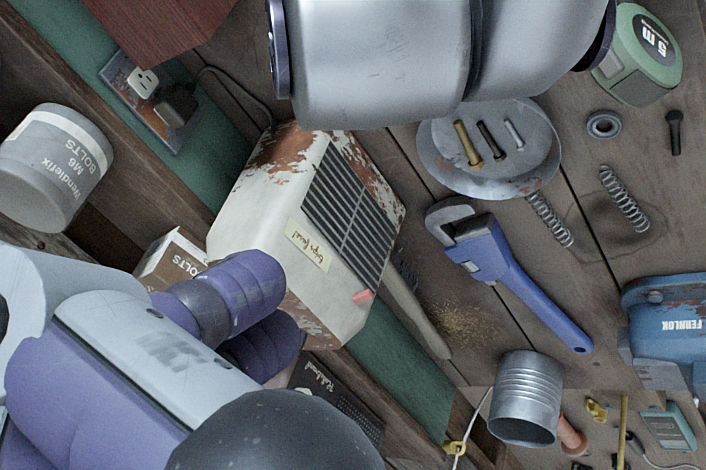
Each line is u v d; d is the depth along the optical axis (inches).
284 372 33.41
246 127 31.22
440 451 41.80
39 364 2.64
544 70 9.84
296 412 2.36
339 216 27.33
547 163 26.36
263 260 5.34
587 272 31.53
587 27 9.53
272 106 29.53
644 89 19.59
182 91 27.24
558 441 58.04
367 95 9.54
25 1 23.57
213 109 30.35
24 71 24.11
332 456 2.24
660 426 47.72
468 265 32.23
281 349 5.80
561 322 33.93
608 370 37.73
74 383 2.56
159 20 22.27
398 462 46.91
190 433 2.35
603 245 29.70
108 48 26.16
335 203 27.24
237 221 25.68
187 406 2.42
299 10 8.96
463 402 64.81
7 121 27.11
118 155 26.45
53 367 2.62
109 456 2.39
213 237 26.07
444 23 9.21
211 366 2.66
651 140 24.43
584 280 32.08
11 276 2.85
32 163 23.27
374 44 9.09
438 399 43.37
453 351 41.81
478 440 63.81
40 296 2.75
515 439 39.26
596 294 32.63
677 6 20.26
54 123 24.35
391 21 9.04
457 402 63.83
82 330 2.68
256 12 25.67
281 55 9.55
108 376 2.54
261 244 24.40
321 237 26.46
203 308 4.72
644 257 29.46
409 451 42.43
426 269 35.65
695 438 48.96
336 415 2.47
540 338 37.39
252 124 30.93
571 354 37.66
